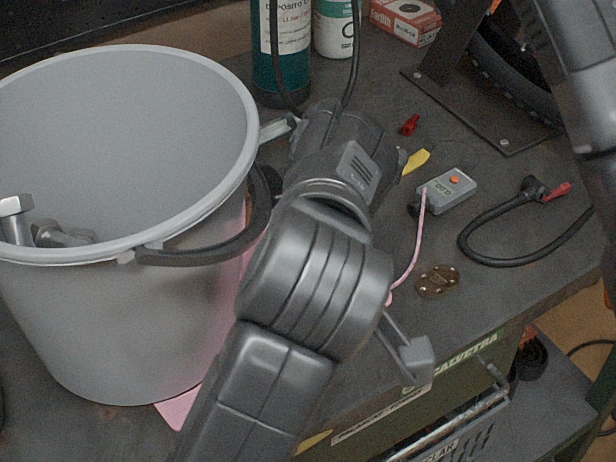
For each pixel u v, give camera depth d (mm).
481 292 788
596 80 368
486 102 1033
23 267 512
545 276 804
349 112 525
